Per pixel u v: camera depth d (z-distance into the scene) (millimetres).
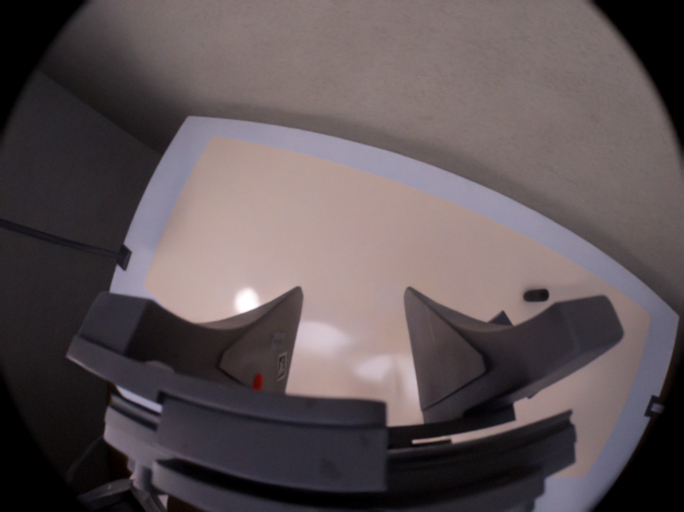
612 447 195
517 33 133
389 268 394
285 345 114
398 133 416
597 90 120
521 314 335
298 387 385
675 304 212
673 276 183
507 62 175
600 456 203
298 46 283
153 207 537
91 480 986
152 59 361
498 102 238
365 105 377
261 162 482
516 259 353
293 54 303
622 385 235
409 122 372
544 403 290
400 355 365
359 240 412
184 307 458
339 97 380
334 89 363
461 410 63
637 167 145
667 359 183
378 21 202
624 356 250
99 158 1035
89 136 892
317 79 350
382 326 379
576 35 87
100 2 131
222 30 267
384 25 205
